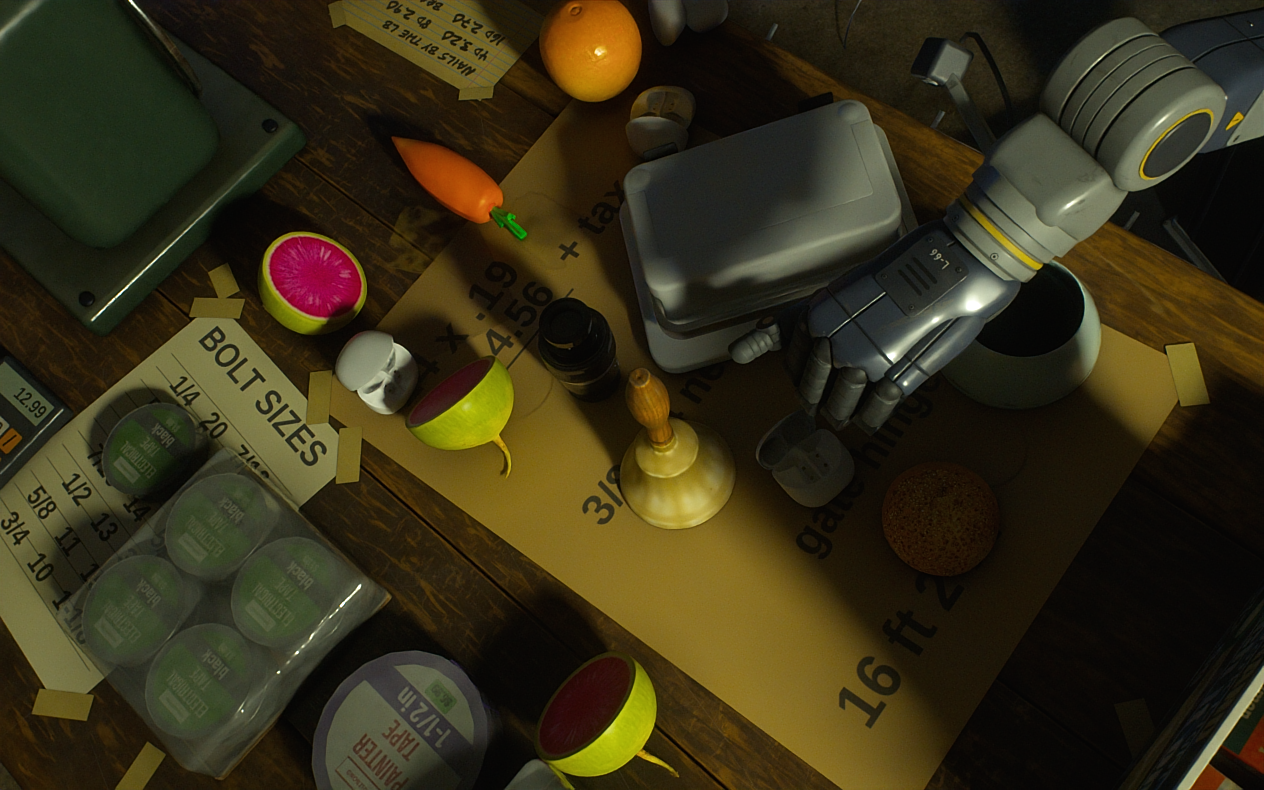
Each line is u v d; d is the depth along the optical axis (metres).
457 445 0.810
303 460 0.874
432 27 1.030
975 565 0.736
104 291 0.938
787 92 0.930
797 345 0.671
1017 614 0.731
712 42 0.965
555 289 0.895
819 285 0.795
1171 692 0.698
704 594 0.774
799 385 0.697
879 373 0.632
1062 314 0.751
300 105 1.022
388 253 0.940
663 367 0.836
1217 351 0.777
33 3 0.771
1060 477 0.762
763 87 0.937
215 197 0.959
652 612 0.775
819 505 0.770
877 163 0.802
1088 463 0.762
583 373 0.792
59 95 0.819
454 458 0.851
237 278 0.957
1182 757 0.496
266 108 0.987
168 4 1.105
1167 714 0.684
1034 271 0.628
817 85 0.927
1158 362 0.781
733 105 0.935
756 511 0.790
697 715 0.743
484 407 0.796
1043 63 2.025
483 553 0.817
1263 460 0.743
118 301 0.941
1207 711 0.525
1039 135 0.606
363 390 0.847
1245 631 0.607
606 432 0.836
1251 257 1.437
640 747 0.700
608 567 0.794
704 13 0.950
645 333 0.864
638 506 0.799
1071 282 0.773
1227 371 0.771
